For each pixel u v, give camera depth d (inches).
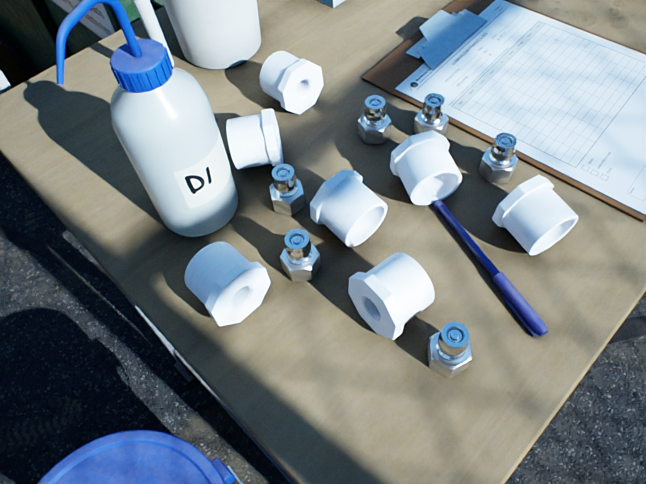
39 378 47.28
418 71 22.85
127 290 17.48
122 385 46.55
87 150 21.29
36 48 59.24
